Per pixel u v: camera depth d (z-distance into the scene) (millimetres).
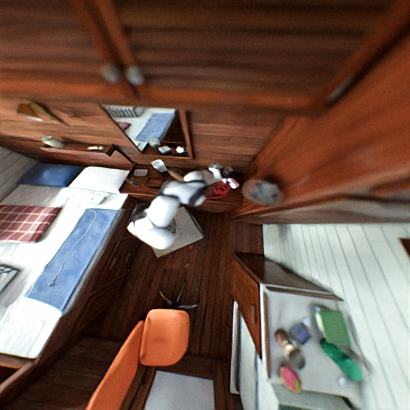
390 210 318
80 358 993
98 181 1111
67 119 700
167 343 870
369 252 586
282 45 215
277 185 501
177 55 245
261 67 253
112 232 1043
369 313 550
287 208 471
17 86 344
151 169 1138
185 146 815
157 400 815
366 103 236
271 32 206
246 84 283
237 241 1604
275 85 279
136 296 1329
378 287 537
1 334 728
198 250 1557
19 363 659
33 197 1172
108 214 1079
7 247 954
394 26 184
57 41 242
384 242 544
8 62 291
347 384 531
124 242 1193
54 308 785
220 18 195
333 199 303
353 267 635
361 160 228
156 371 970
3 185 1157
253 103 318
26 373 618
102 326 1216
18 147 1085
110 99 366
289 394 551
